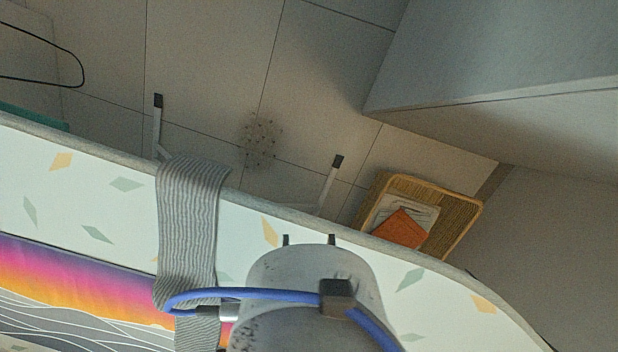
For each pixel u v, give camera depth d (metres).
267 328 0.092
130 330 0.367
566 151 0.402
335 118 0.927
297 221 0.251
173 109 0.998
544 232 0.697
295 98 0.916
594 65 0.174
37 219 0.297
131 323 0.359
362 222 0.947
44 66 0.937
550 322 0.619
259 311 0.101
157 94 0.953
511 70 0.247
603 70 0.168
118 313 0.353
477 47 0.315
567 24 0.204
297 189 1.075
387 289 0.270
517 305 0.705
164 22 0.868
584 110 0.225
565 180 0.687
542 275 0.668
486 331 0.276
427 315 0.278
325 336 0.083
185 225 0.264
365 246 0.252
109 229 0.288
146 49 0.914
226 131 1.007
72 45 0.944
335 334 0.084
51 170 0.263
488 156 0.851
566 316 0.592
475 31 0.331
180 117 1.008
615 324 0.512
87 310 0.360
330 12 0.791
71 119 1.079
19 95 0.887
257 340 0.091
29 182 0.274
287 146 0.999
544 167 0.662
